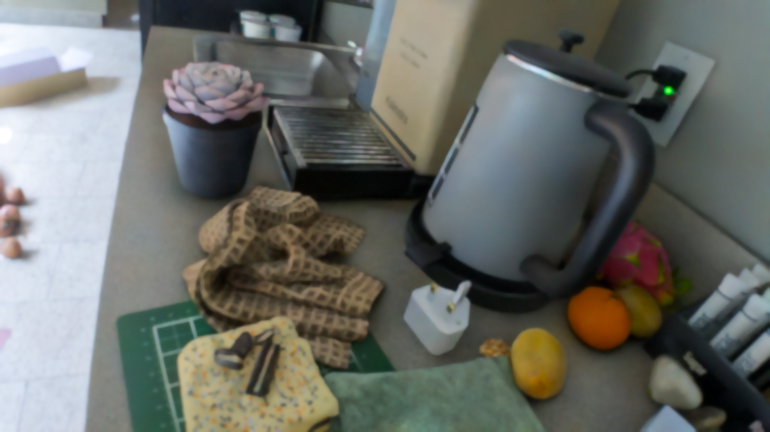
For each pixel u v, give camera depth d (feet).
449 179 1.282
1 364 3.453
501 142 1.112
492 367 1.029
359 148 1.660
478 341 1.160
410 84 1.634
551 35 1.463
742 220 1.391
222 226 1.056
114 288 1.006
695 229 1.492
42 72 8.295
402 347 1.082
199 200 1.381
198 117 1.311
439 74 1.451
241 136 1.281
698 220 1.481
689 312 1.238
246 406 0.713
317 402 0.750
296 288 1.049
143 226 1.213
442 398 0.915
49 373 3.535
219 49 2.919
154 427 0.756
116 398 0.789
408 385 0.908
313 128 1.708
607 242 0.941
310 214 1.380
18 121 6.738
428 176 1.706
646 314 1.244
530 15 1.380
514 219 1.157
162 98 1.951
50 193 5.491
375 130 1.850
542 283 1.116
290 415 0.718
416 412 0.867
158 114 1.809
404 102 1.683
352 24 4.628
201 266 0.939
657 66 1.636
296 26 4.661
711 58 1.455
